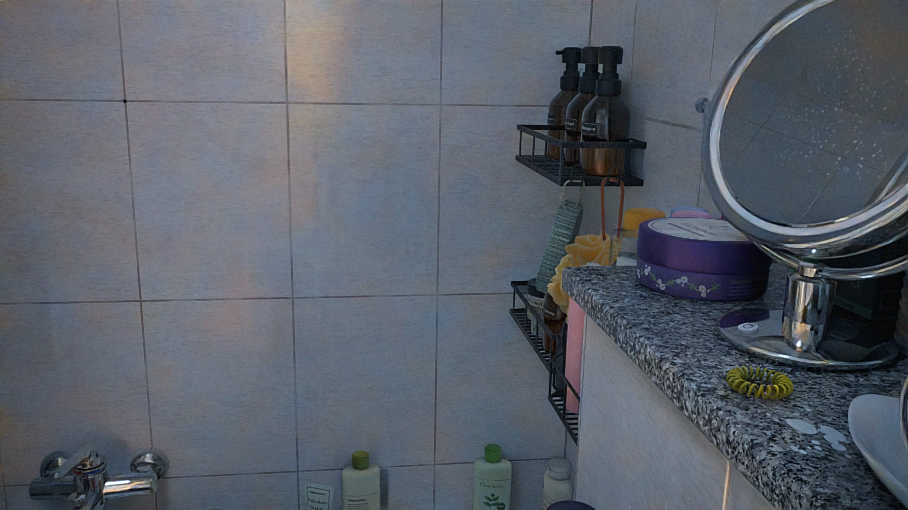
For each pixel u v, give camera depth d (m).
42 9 1.211
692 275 0.590
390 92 1.312
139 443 1.398
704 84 0.921
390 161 1.339
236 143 1.298
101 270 1.317
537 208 1.394
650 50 1.079
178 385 1.383
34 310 1.318
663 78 1.037
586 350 0.686
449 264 1.397
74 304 1.325
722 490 0.443
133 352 1.358
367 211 1.354
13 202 1.273
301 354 1.400
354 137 1.321
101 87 1.249
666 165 1.031
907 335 0.482
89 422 1.377
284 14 1.261
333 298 1.383
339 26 1.276
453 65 1.315
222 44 1.258
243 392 1.402
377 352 1.418
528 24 1.316
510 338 1.446
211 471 1.430
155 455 1.391
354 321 1.398
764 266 0.597
